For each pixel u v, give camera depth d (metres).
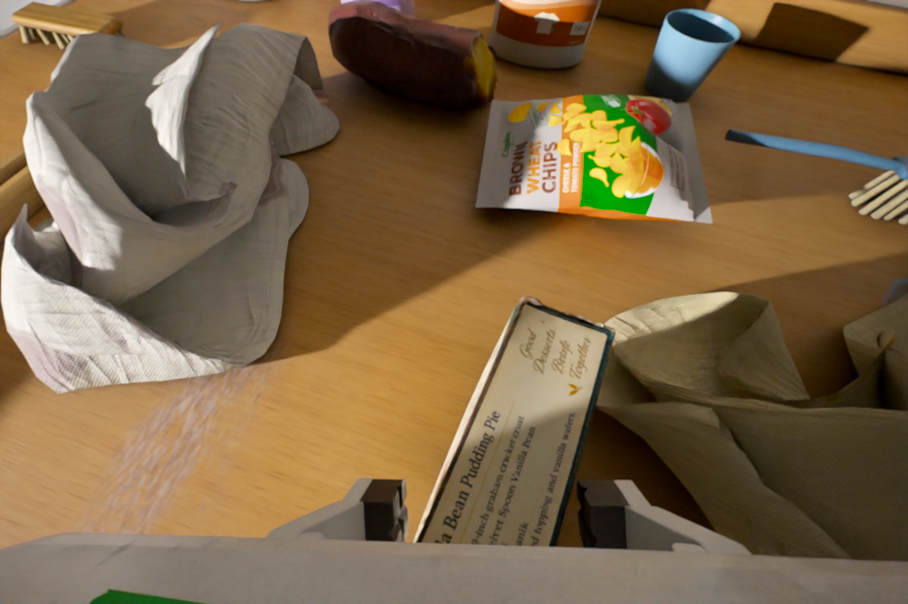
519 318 0.146
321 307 0.244
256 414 0.208
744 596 0.061
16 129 0.312
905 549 0.146
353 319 0.240
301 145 0.313
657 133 0.274
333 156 0.316
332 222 0.280
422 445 0.204
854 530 0.147
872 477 0.145
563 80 0.394
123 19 0.408
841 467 0.147
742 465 0.155
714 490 0.161
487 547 0.076
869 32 0.414
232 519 0.182
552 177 0.271
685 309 0.240
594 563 0.069
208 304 0.233
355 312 0.243
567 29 0.372
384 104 0.356
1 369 0.213
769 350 0.206
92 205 0.189
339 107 0.350
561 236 0.285
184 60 0.273
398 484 0.122
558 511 0.110
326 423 0.207
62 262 0.223
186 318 0.227
